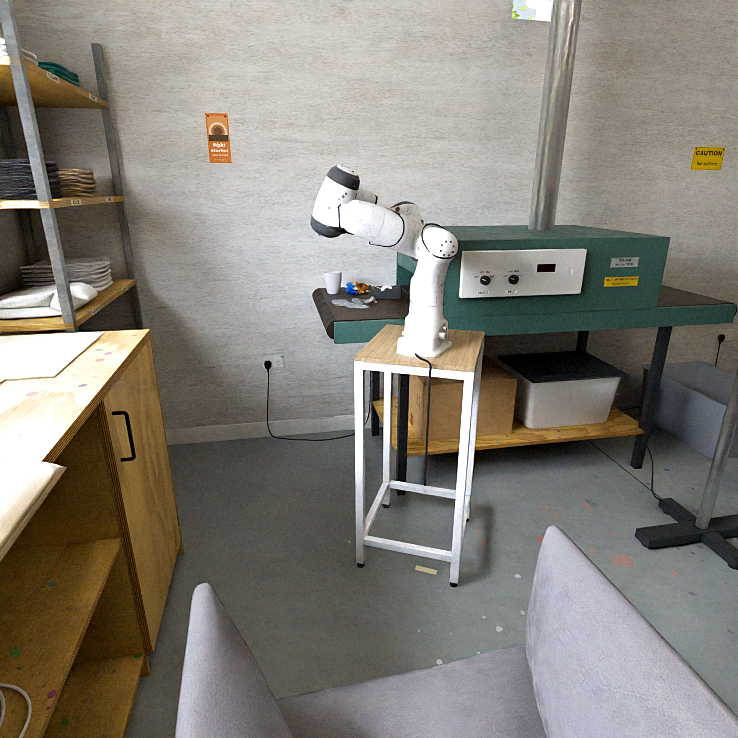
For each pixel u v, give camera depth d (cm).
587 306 212.3
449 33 235.3
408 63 236.3
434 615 166.9
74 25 207.7
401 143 247.7
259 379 274.7
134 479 137.4
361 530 181.5
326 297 236.3
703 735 61.2
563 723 75.3
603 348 310.4
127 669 137.8
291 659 151.1
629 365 318.4
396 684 93.4
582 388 242.3
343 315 203.5
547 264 199.2
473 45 239.0
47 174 167.1
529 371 245.9
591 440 282.7
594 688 72.7
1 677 92.0
